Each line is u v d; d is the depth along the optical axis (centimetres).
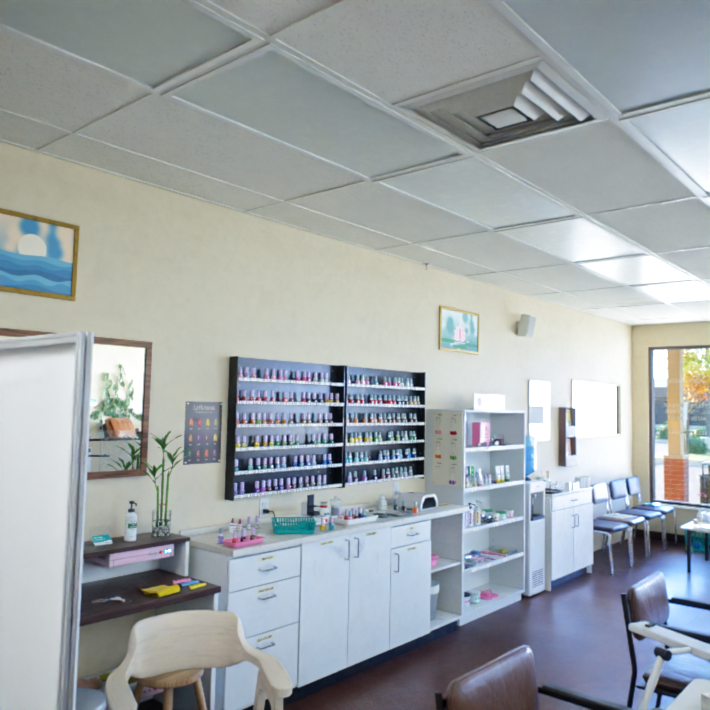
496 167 317.7
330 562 389.1
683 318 824.6
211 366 382.4
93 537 316.0
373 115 264.2
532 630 501.8
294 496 428.0
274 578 357.1
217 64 226.4
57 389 136.4
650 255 489.2
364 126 274.9
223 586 336.4
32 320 307.8
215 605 320.7
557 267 542.9
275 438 412.2
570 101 249.2
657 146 288.7
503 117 257.9
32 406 142.9
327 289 456.8
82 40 213.6
